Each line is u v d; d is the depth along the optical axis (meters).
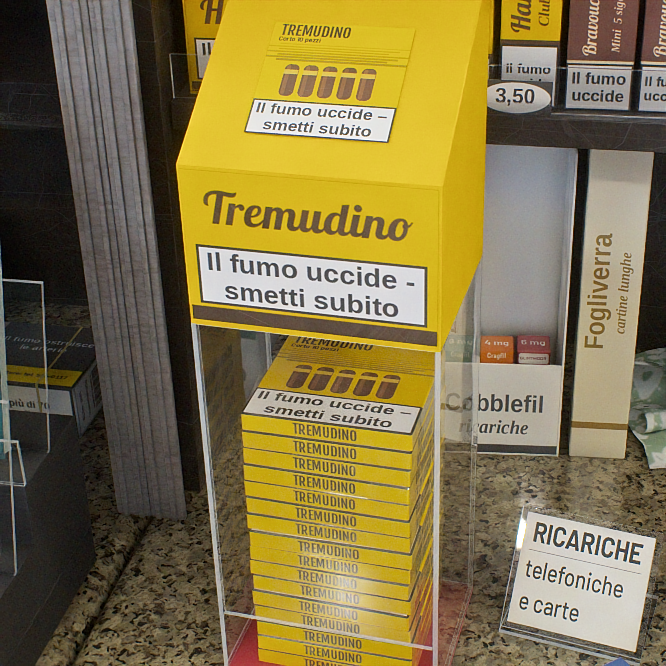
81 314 1.161
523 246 0.941
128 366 0.839
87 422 0.996
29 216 1.141
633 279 0.869
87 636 0.803
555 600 0.778
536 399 0.924
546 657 0.767
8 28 0.943
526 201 0.924
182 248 0.841
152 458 0.870
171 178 0.809
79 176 0.775
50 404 0.975
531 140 0.755
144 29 0.759
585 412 0.925
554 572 0.781
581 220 1.032
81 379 0.978
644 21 0.724
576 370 0.909
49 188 1.122
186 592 0.828
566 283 0.884
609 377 0.908
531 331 0.975
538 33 0.740
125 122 0.754
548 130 0.750
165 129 0.791
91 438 0.986
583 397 0.919
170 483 0.877
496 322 0.974
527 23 0.738
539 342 0.941
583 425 0.931
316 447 0.678
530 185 0.917
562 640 0.773
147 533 0.885
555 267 0.947
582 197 1.023
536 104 0.748
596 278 0.872
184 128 0.798
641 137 0.740
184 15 0.780
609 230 0.854
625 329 0.888
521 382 0.918
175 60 0.799
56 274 1.165
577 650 0.770
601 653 0.769
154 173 0.805
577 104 0.755
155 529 0.886
